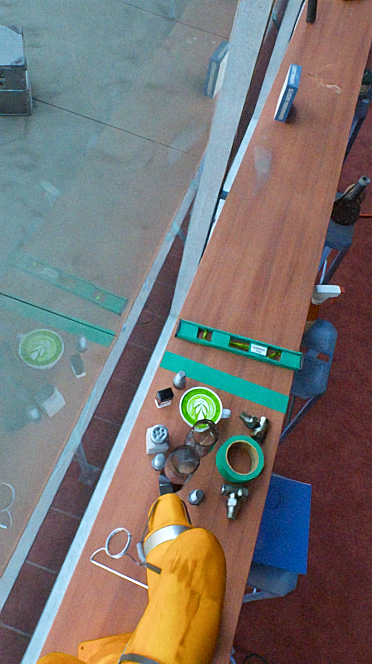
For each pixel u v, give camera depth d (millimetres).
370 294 2654
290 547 1205
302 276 1279
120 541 893
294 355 1133
